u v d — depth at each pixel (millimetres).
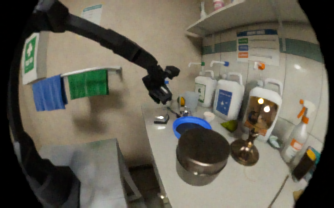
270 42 234
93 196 106
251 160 188
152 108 658
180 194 153
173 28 667
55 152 157
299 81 121
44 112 378
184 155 169
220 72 653
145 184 789
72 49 415
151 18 580
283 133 214
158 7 559
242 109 497
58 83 213
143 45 638
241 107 505
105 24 469
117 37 145
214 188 155
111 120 714
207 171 143
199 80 695
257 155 196
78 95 402
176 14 628
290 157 95
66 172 118
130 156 891
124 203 121
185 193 155
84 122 618
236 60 494
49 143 436
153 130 411
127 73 661
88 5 325
